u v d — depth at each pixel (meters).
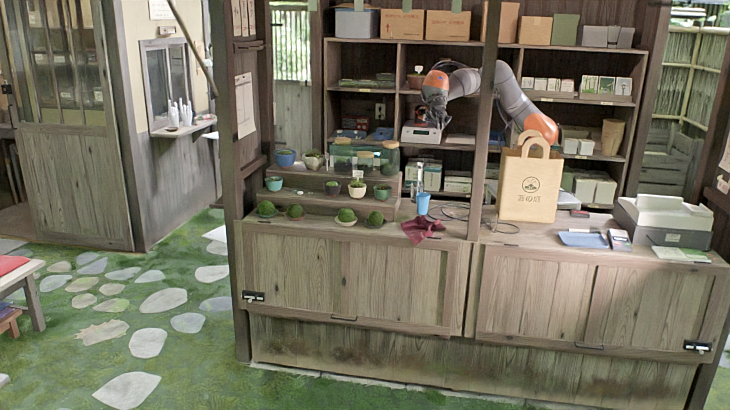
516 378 2.415
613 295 2.165
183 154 4.405
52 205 3.915
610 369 2.306
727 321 2.122
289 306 2.487
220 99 2.216
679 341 2.171
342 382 2.578
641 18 3.471
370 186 2.517
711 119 2.328
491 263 2.212
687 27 5.004
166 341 2.860
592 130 3.657
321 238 2.329
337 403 2.428
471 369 2.445
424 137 3.652
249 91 2.530
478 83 2.603
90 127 3.605
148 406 2.365
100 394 2.424
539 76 3.787
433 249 2.243
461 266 2.255
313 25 3.486
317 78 3.607
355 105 4.095
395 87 3.690
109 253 3.895
